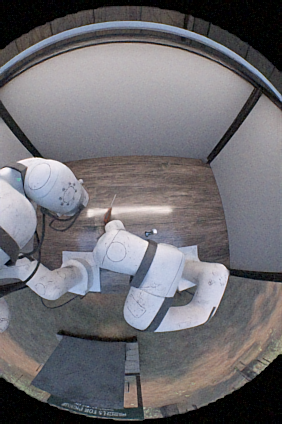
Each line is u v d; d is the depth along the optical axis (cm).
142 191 59.8
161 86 27.0
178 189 60.3
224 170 53.0
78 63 16.2
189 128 44.9
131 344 93.3
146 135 51.5
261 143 24.5
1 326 5.4
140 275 17.2
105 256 18.7
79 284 40.6
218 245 52.2
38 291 21.5
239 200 44.5
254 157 30.7
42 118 33.8
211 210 57.2
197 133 47.0
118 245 18.7
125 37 8.3
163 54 14.3
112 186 60.6
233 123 34.1
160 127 46.3
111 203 58.2
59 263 50.4
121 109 37.4
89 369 46.7
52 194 14.7
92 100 32.0
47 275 24.8
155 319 14.9
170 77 22.8
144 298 16.3
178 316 18.2
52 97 26.3
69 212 22.0
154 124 44.9
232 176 47.5
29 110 27.5
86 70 19.6
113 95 31.0
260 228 31.6
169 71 20.5
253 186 34.6
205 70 16.1
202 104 31.0
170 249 18.8
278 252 20.5
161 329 15.1
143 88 28.4
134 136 52.1
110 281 48.7
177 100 31.9
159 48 12.2
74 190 18.8
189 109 34.9
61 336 92.3
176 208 57.5
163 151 62.4
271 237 25.2
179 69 18.9
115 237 19.6
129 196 59.1
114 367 53.6
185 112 36.8
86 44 9.1
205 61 12.4
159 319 15.1
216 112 32.6
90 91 28.1
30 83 16.5
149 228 55.0
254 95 14.2
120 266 18.0
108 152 62.3
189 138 51.1
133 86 27.7
